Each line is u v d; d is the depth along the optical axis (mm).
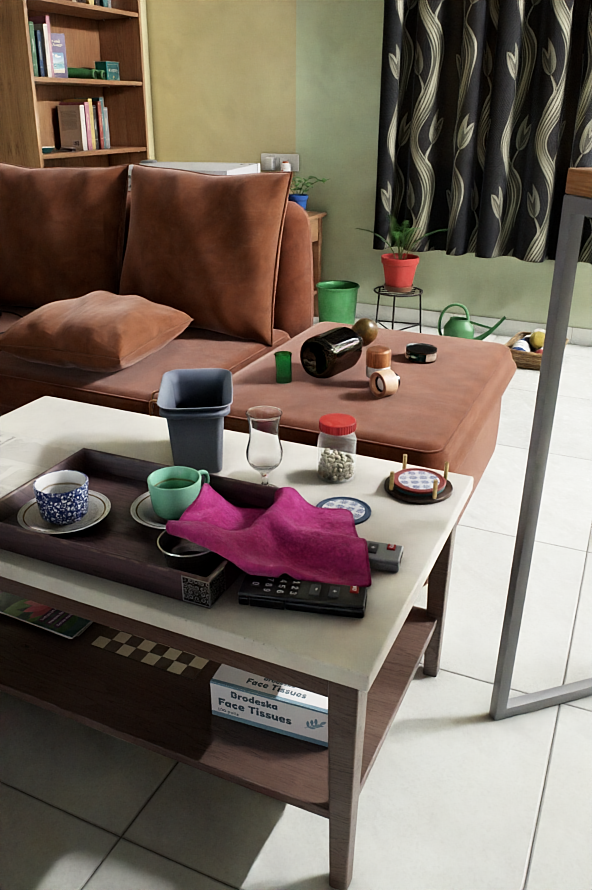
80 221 2318
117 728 1183
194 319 2223
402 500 1273
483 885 1093
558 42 3113
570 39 3132
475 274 3771
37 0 2938
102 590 1033
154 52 4034
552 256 3549
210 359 2042
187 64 3983
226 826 1187
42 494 1128
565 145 3350
